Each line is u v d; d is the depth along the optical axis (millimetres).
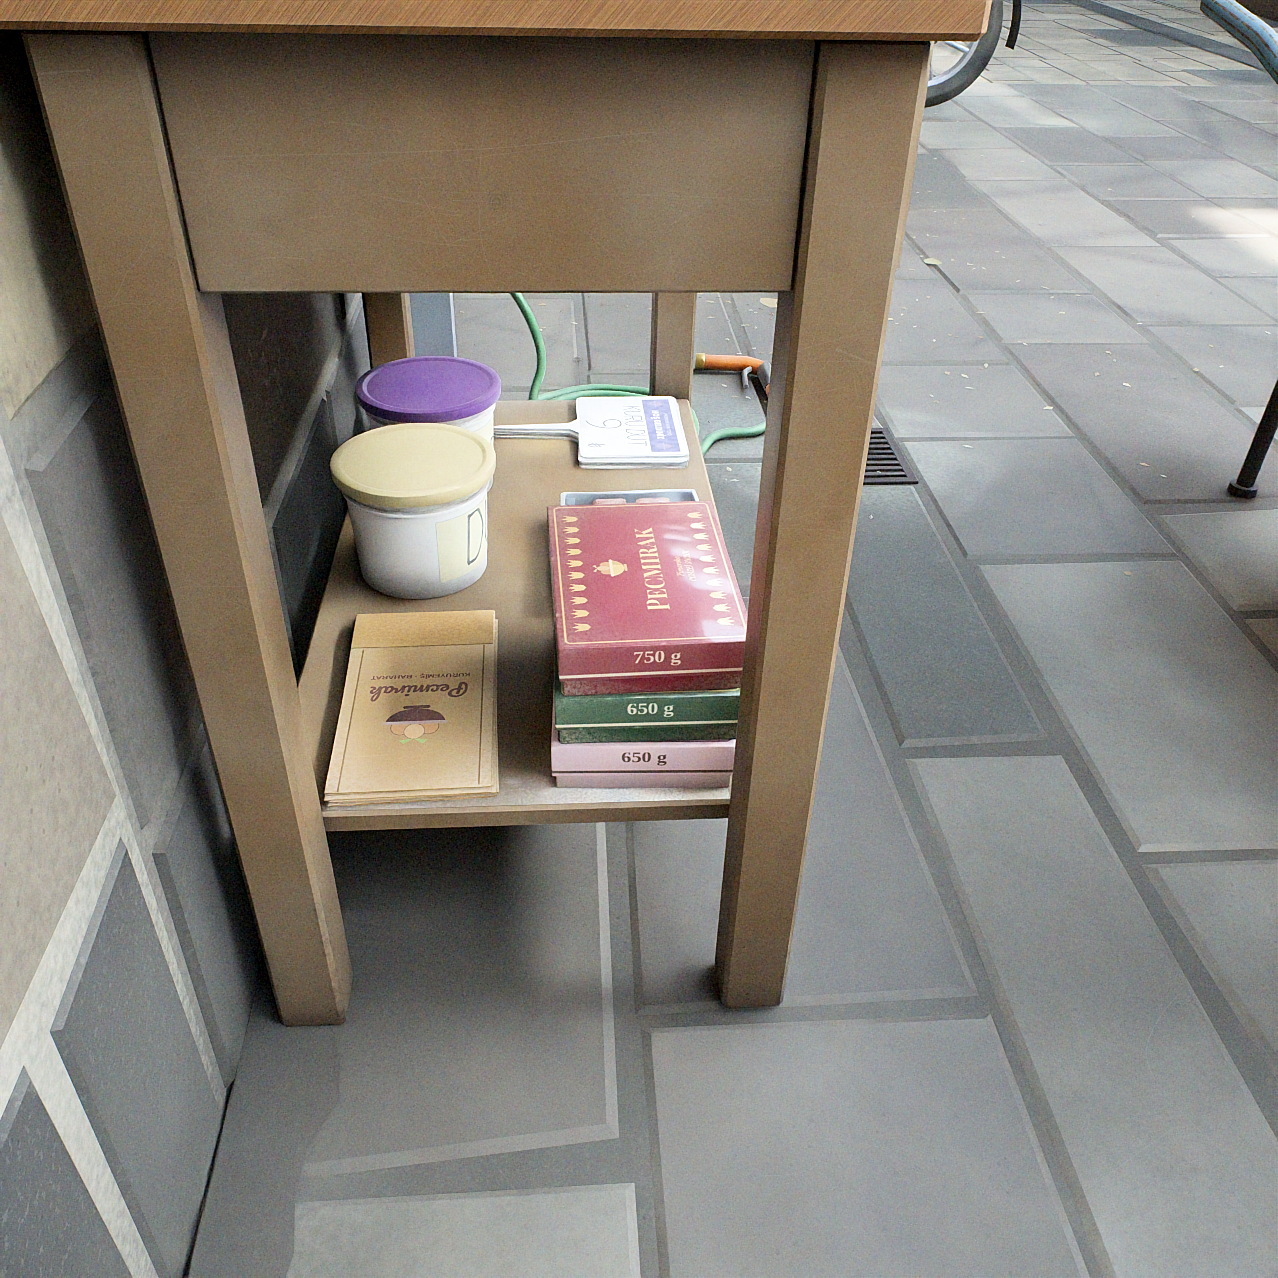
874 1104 932
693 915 1089
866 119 576
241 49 547
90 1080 651
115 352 621
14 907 567
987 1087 947
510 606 1151
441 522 1108
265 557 744
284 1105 913
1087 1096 941
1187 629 1498
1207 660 1443
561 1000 1006
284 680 788
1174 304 2539
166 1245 766
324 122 568
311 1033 970
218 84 555
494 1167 885
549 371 2159
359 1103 922
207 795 867
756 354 2249
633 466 1401
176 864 795
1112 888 1127
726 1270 822
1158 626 1503
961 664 1424
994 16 3905
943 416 2028
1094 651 1454
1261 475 1864
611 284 625
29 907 583
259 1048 953
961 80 4017
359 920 1075
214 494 675
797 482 696
